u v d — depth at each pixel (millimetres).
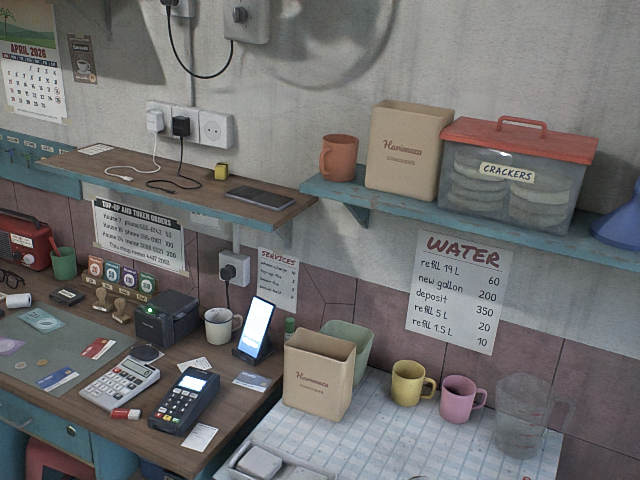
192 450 1301
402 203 1198
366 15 1283
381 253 1476
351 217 1477
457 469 1296
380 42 1290
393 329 1542
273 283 1664
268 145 1512
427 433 1388
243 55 1452
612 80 1119
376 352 1593
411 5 1233
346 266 1537
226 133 1520
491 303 1386
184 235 1756
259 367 1571
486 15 1176
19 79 1827
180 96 1582
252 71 1457
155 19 1530
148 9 1529
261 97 1472
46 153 1878
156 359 1576
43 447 1695
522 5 1142
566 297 1306
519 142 1072
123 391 1430
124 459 1518
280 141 1492
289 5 1353
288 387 1418
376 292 1525
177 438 1330
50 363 1536
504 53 1186
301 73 1400
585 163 1019
